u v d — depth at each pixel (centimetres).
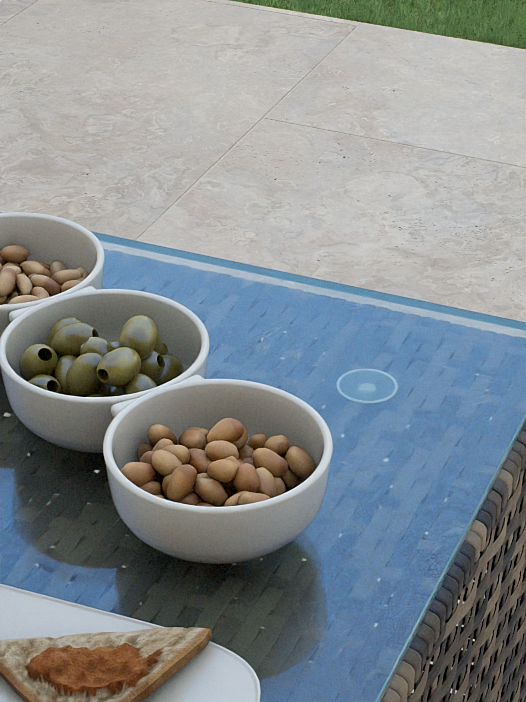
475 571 79.0
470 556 77.6
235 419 79.1
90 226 179.0
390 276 170.7
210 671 67.6
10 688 68.0
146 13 226.8
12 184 186.7
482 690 87.5
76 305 84.9
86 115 201.0
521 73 211.2
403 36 220.6
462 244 176.0
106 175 188.5
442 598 74.9
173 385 78.1
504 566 86.1
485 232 178.1
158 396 77.7
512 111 202.2
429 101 204.4
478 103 204.0
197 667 67.9
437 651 75.5
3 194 184.8
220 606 74.1
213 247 175.4
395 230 178.4
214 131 197.6
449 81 209.2
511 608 91.6
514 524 85.6
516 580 90.2
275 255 174.1
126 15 226.2
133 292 84.9
